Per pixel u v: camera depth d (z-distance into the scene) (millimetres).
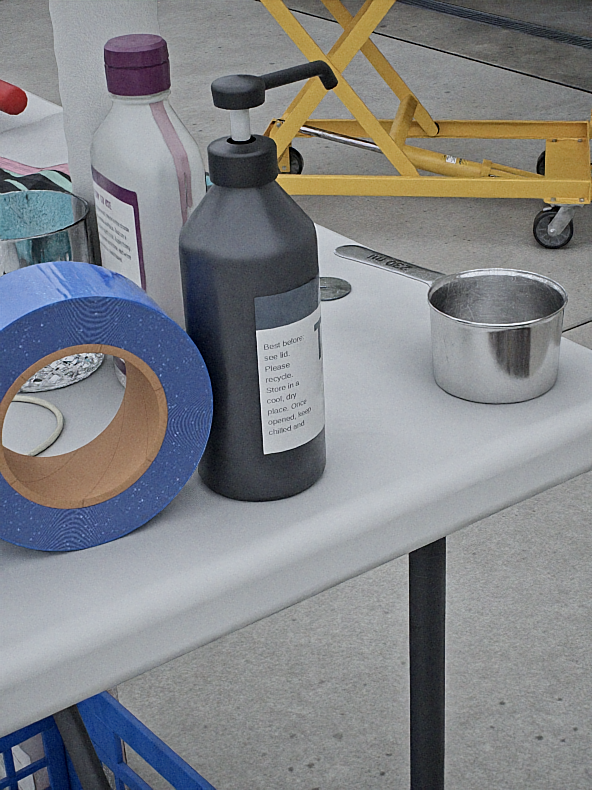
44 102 1404
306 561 705
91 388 850
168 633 669
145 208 751
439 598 931
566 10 4818
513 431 782
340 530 715
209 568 681
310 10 4987
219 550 691
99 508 690
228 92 649
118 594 662
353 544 721
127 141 750
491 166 3126
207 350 694
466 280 850
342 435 786
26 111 1378
